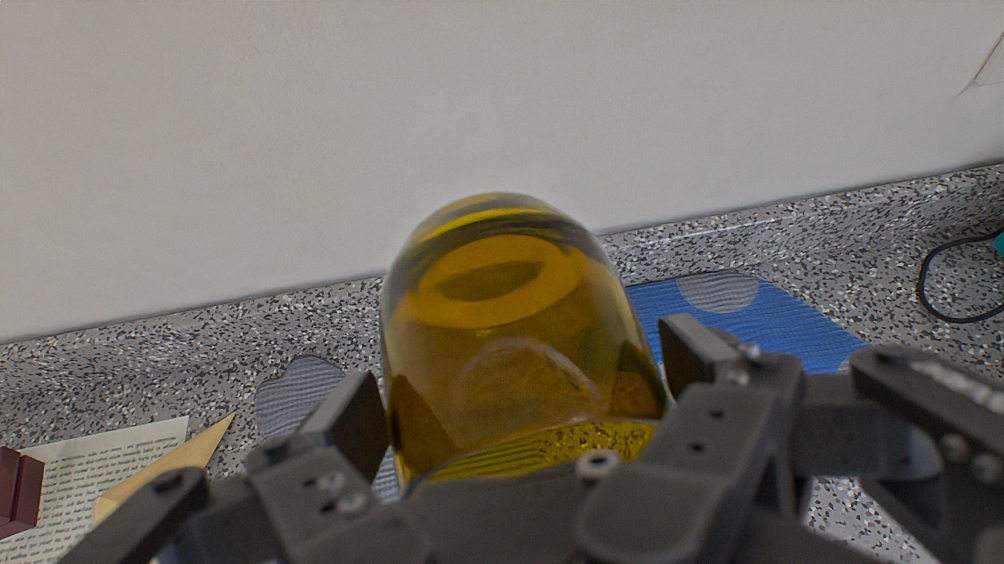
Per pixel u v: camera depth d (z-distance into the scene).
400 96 0.398
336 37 0.357
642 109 0.436
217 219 0.468
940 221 0.561
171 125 0.392
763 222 0.523
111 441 0.547
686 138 0.467
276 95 0.384
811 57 0.419
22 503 0.499
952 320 0.500
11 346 0.542
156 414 0.560
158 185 0.432
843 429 0.091
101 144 0.396
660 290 0.562
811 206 0.526
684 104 0.438
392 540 0.057
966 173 0.527
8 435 0.566
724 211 0.550
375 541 0.058
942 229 0.573
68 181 0.418
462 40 0.370
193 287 0.534
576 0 0.359
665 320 0.135
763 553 0.057
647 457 0.067
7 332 0.550
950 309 0.524
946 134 0.505
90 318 0.550
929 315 0.523
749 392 0.078
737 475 0.060
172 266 0.507
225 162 0.423
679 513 0.052
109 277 0.507
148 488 0.099
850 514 0.434
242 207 0.461
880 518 0.430
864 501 0.438
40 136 0.385
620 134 0.453
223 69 0.364
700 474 0.062
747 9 0.380
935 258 0.558
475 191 0.483
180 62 0.357
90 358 0.552
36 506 0.513
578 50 0.388
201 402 0.561
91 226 0.456
